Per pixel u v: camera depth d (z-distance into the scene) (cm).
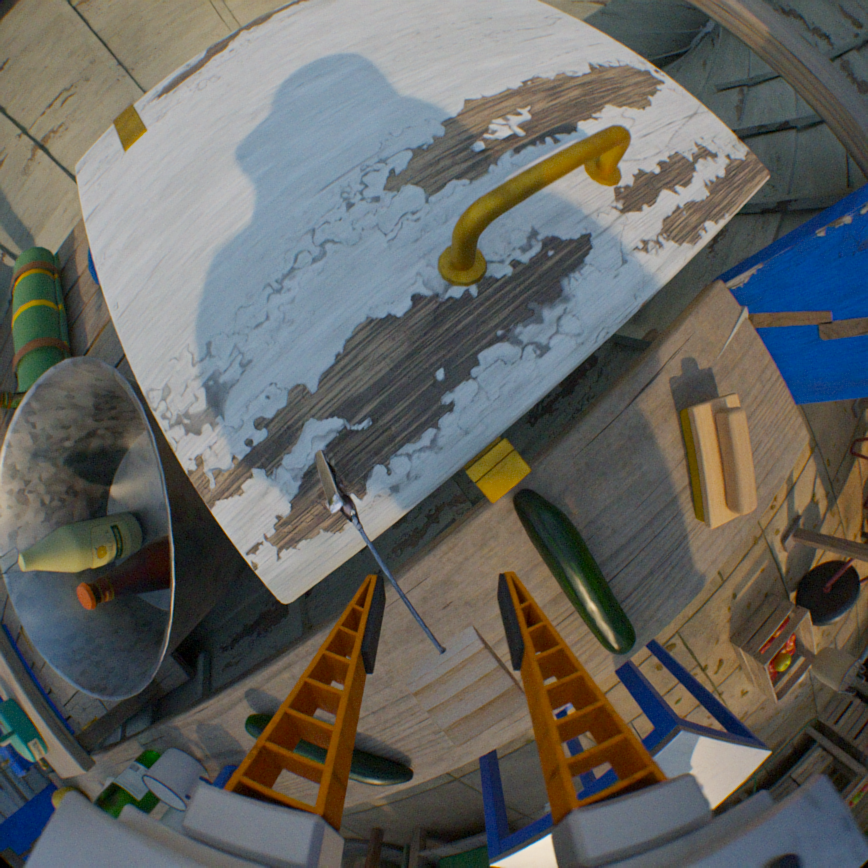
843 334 18.4
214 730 28.5
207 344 15.7
